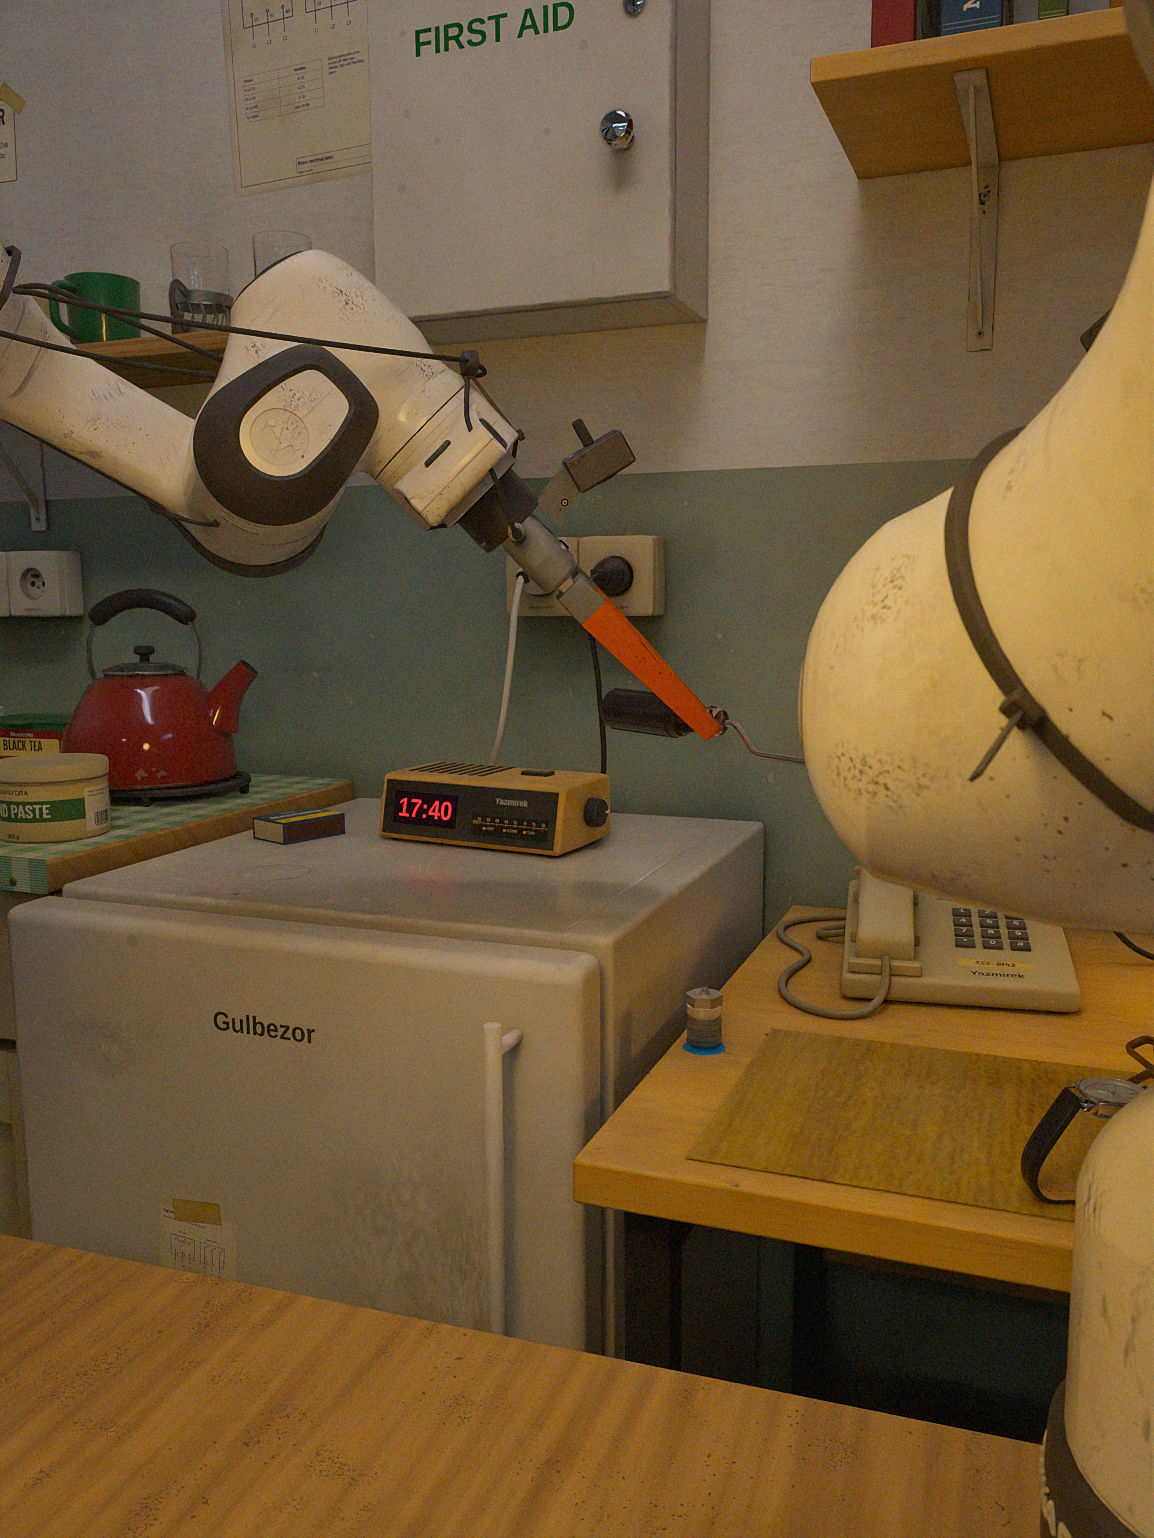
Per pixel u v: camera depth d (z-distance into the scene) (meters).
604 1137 0.757
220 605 1.547
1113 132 1.084
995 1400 1.323
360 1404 0.558
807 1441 0.531
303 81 1.406
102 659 1.626
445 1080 0.859
